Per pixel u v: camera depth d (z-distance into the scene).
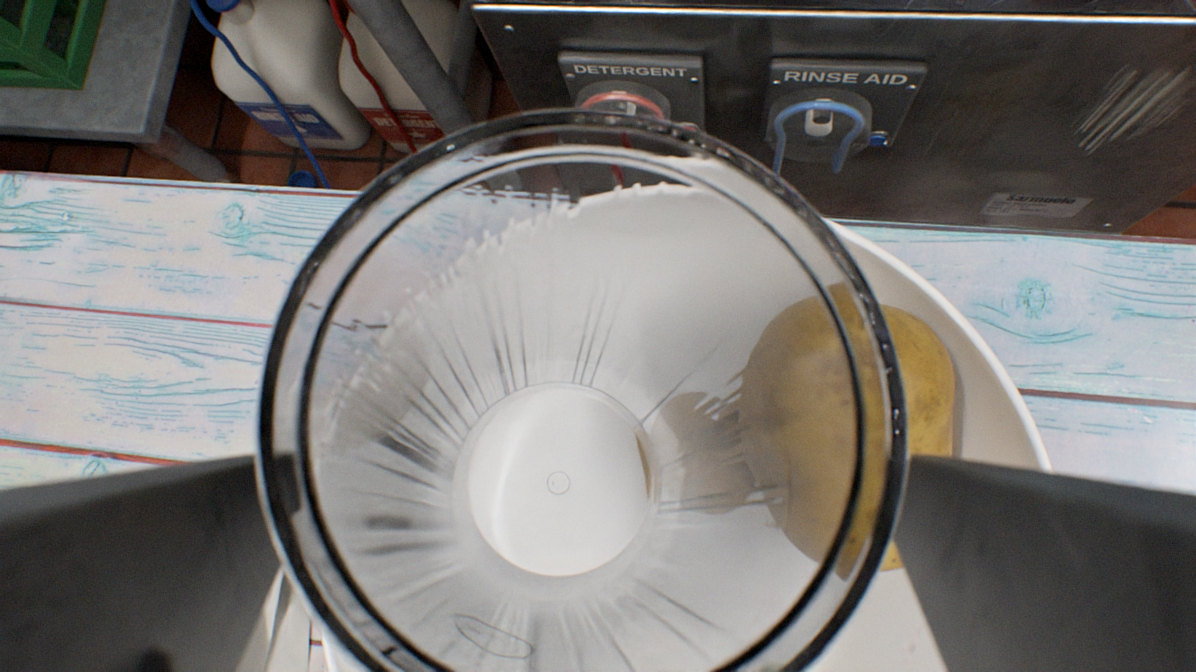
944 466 0.094
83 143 1.342
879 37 0.576
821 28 0.574
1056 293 0.346
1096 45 0.555
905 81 0.607
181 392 0.396
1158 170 0.724
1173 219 1.059
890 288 0.284
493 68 1.257
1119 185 0.763
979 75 0.608
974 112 0.663
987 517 0.084
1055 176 0.760
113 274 0.416
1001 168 0.757
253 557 0.098
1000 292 0.350
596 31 0.612
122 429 0.396
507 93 1.244
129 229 0.421
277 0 1.052
